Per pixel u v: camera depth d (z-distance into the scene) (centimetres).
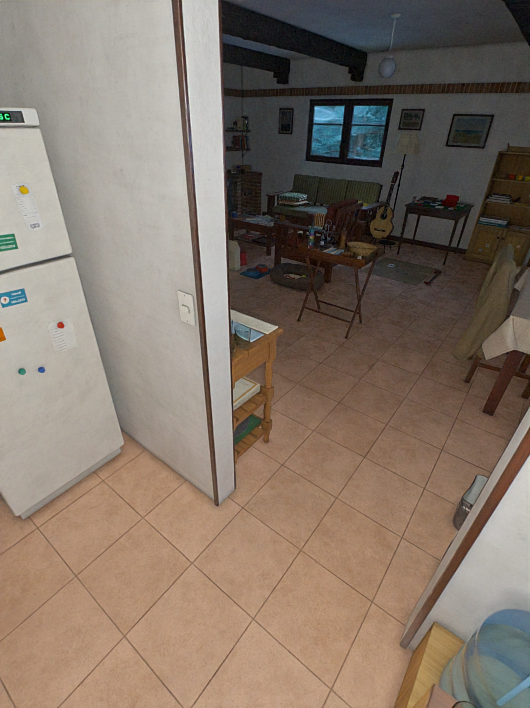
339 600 149.0
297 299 404.1
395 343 327.1
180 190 107.1
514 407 255.1
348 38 446.8
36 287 139.4
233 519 178.9
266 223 514.6
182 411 166.2
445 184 540.1
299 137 647.1
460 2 304.6
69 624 139.5
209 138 100.7
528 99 445.6
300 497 190.2
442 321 366.2
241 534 172.4
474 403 258.0
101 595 148.5
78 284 152.5
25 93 135.7
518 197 488.8
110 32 97.9
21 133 118.5
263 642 136.2
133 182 118.8
